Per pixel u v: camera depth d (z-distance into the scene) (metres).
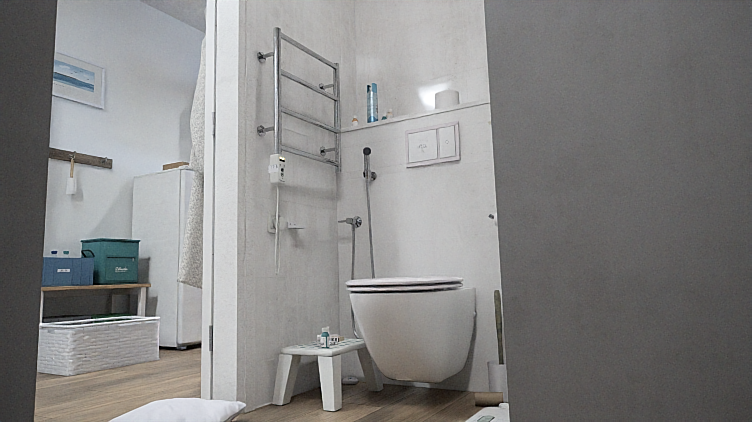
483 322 1.964
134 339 2.876
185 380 2.356
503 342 1.917
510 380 0.816
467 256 2.022
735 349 0.673
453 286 1.727
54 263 2.967
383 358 1.709
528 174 0.834
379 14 2.596
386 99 2.524
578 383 0.765
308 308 2.119
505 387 1.783
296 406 1.815
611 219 0.764
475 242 2.011
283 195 2.047
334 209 2.352
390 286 1.596
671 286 0.716
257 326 1.855
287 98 2.127
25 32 0.293
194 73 4.440
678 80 0.737
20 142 0.285
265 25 2.048
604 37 0.795
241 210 1.832
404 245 2.169
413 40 2.479
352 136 2.362
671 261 0.719
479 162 2.036
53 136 3.361
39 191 0.288
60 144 3.395
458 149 2.069
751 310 0.668
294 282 2.057
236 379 1.739
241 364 1.764
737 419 0.664
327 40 2.431
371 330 1.668
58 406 1.925
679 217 0.720
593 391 0.753
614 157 0.770
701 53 0.726
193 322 3.445
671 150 0.733
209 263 1.871
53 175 3.338
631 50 0.773
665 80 0.746
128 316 3.197
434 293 1.639
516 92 0.857
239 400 1.741
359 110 2.600
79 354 2.611
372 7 2.622
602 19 0.799
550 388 0.784
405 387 2.068
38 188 0.287
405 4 2.523
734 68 0.704
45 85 0.296
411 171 2.187
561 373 0.778
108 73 3.741
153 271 3.560
